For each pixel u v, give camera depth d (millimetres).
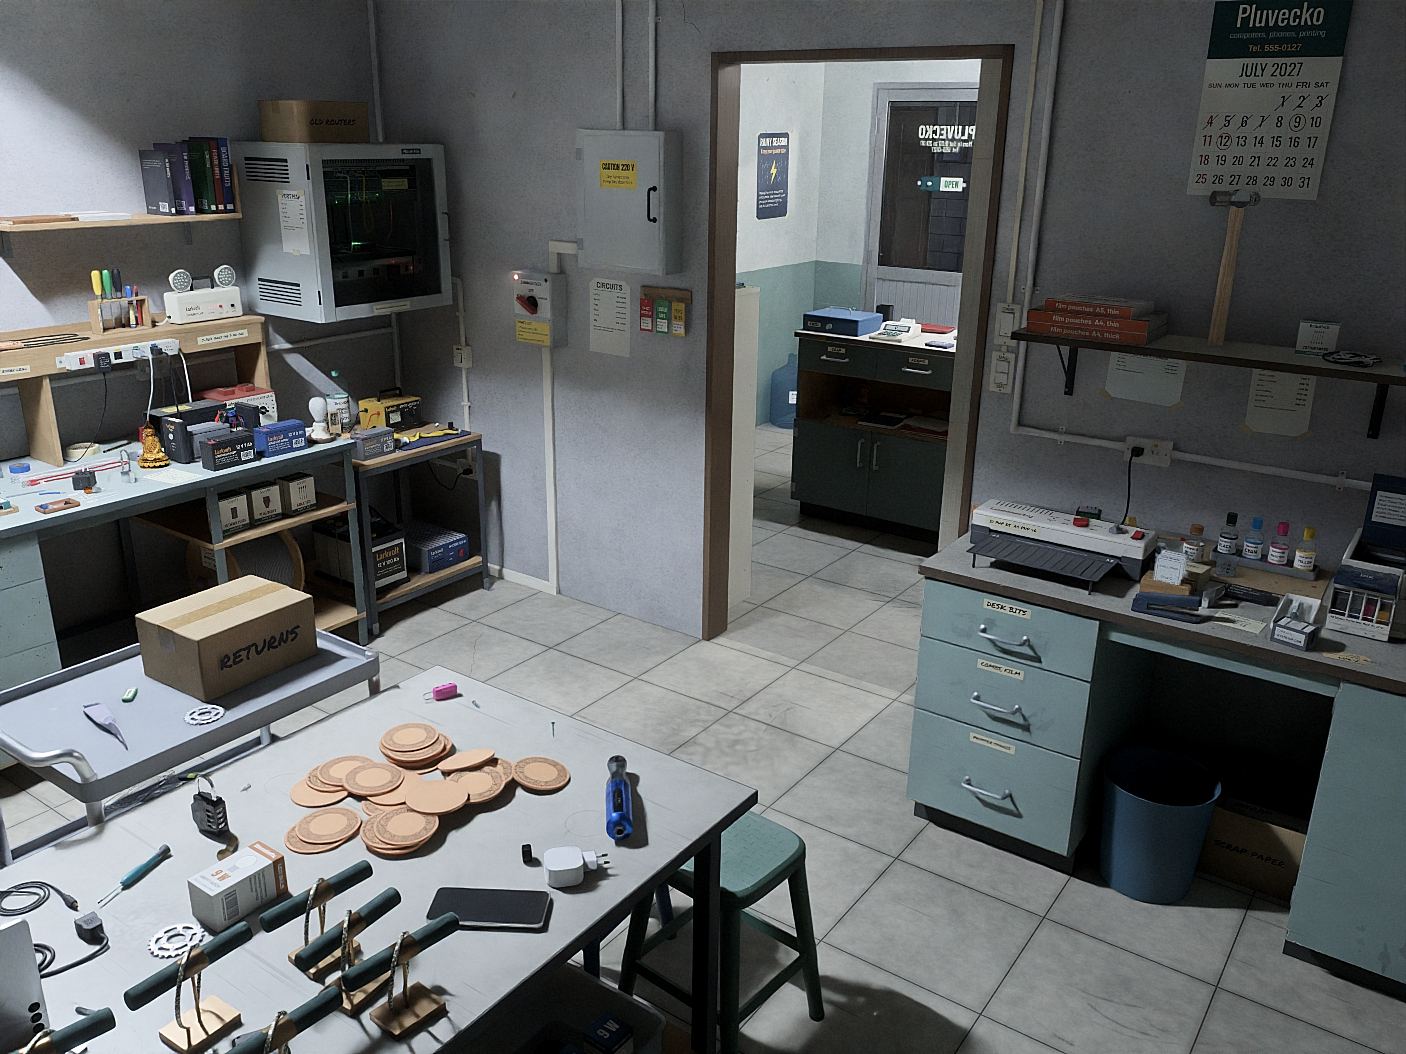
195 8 3850
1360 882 2472
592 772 1994
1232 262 2809
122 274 3828
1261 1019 2484
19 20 3425
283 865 1657
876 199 7191
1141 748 2979
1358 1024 2474
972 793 2988
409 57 4385
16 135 3480
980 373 3365
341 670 2262
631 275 4033
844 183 7288
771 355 7338
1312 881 2531
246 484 3643
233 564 3834
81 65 3592
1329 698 3038
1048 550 2873
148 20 3732
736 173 3807
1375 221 2701
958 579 2837
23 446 3679
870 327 5311
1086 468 3259
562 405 4390
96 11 3596
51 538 3811
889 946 2686
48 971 1503
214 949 1399
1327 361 2662
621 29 3777
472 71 4218
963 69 6664
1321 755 3087
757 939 2702
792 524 5540
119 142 3734
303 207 3892
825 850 3039
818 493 5544
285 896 1663
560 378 4359
